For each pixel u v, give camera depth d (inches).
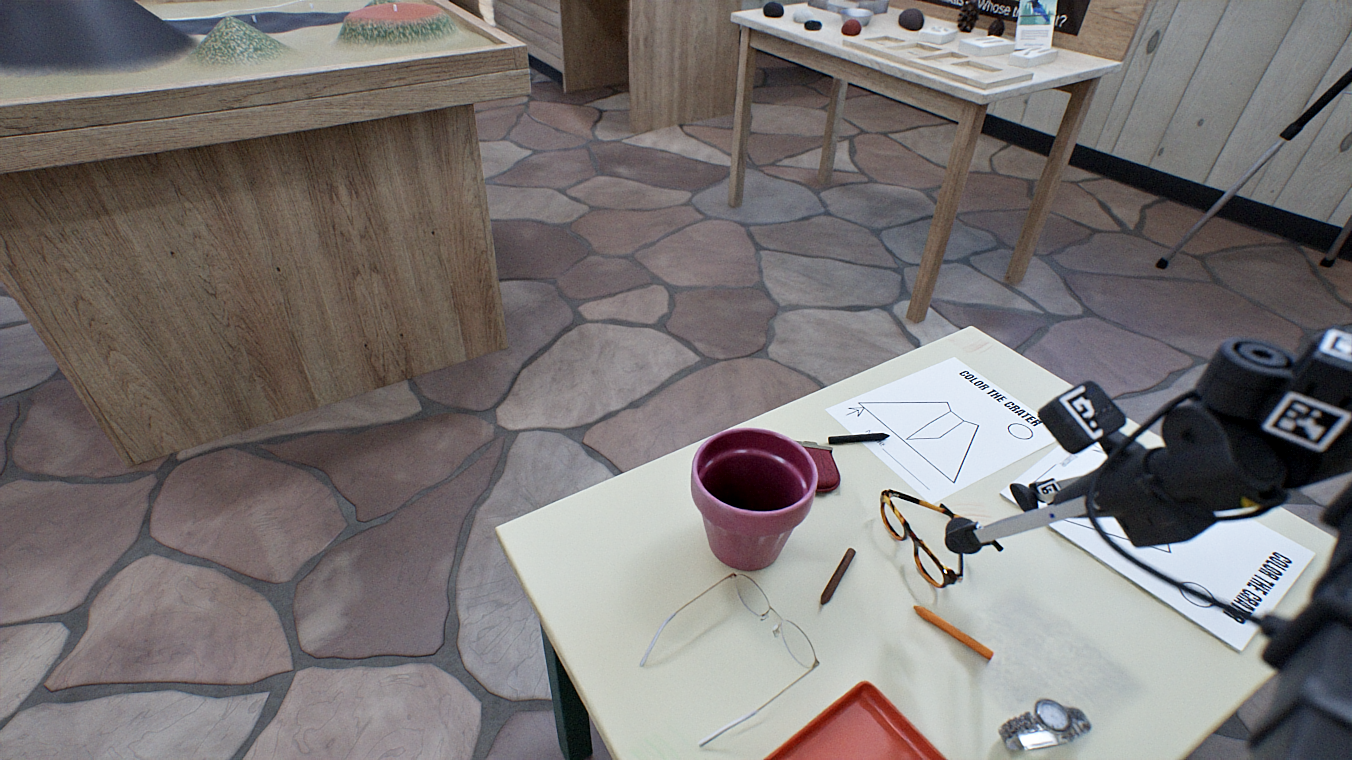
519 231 108.09
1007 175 127.77
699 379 80.02
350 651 53.54
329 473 67.99
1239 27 105.22
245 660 52.92
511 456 70.08
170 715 49.75
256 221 62.50
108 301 59.95
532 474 68.20
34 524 62.91
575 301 92.82
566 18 154.04
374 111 59.78
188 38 62.55
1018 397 43.19
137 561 59.85
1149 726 27.60
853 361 83.00
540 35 164.96
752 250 104.09
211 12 73.59
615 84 168.46
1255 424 19.01
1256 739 11.52
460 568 59.58
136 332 62.33
